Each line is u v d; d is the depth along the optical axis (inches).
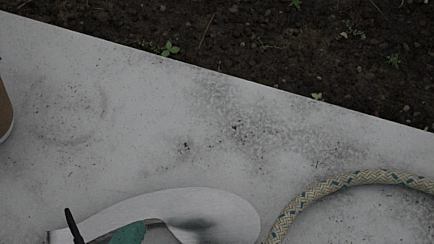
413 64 56.26
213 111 23.49
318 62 56.39
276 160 22.91
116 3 58.32
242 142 23.12
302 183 22.64
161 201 20.96
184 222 20.70
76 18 57.87
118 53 24.23
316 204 22.41
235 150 23.03
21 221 22.25
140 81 23.87
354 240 22.01
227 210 20.52
